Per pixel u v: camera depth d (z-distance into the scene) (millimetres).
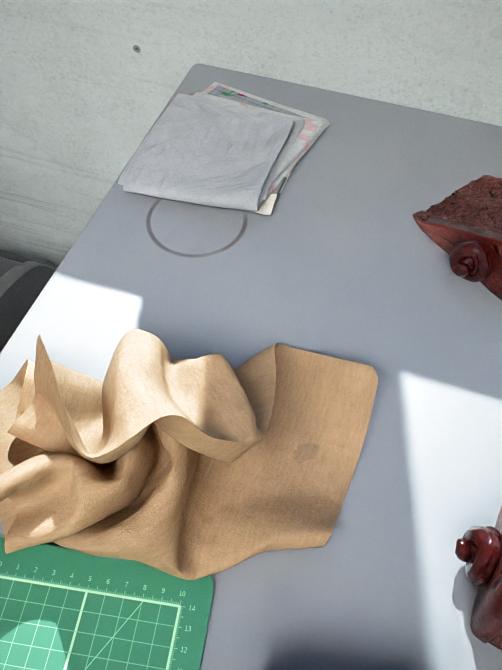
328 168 540
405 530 371
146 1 661
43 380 349
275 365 393
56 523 337
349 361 406
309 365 418
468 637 340
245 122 554
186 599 347
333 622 344
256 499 371
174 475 337
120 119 799
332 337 445
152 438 370
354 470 389
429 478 389
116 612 344
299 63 659
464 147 555
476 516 376
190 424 309
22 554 360
